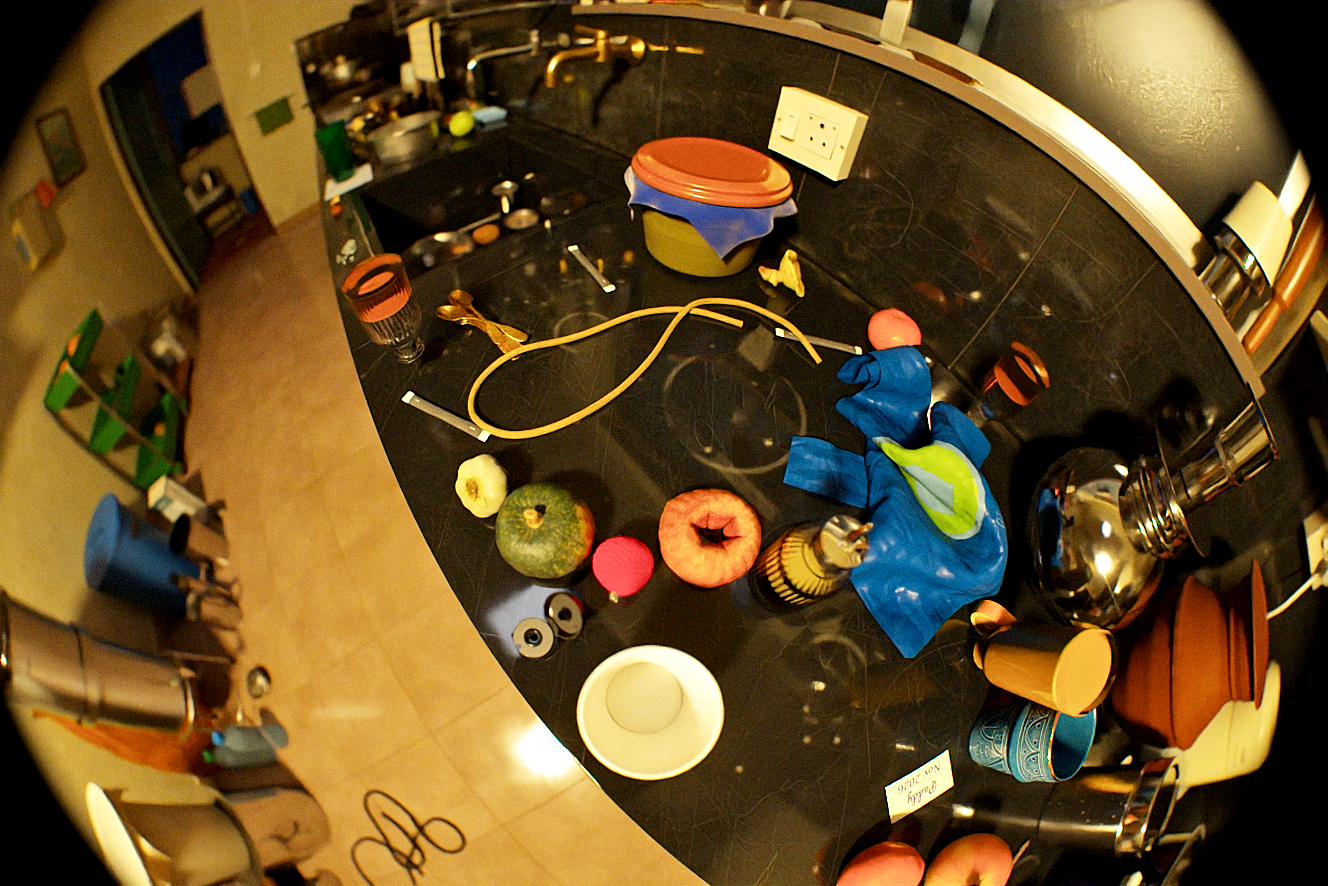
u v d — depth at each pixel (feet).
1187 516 0.361
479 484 0.941
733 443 1.189
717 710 0.584
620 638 0.877
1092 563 0.618
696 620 0.911
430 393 1.213
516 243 1.690
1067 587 0.681
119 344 2.487
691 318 1.468
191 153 4.642
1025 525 0.950
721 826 0.622
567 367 1.303
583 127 2.438
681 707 0.778
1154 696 0.356
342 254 1.668
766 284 1.627
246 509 3.197
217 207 6.690
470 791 2.196
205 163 5.333
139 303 3.132
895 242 1.373
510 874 1.773
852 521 0.708
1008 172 0.827
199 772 1.078
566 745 0.723
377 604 2.976
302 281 5.456
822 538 0.690
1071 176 0.636
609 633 0.881
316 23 3.441
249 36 2.457
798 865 0.542
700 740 0.580
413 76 3.076
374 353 1.294
